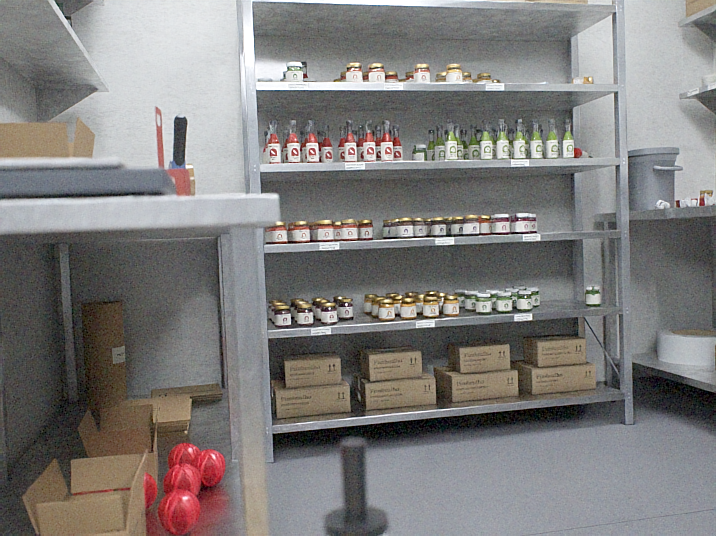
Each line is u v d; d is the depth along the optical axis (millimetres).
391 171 2765
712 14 3151
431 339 3200
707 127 3456
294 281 3058
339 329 2659
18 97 2413
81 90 2712
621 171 2881
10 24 1906
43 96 2684
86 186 945
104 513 1244
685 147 3433
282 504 2208
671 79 3403
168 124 2921
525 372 3000
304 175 2785
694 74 3429
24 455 2099
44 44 2105
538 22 2946
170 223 932
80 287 2874
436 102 2946
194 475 1647
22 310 2327
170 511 1448
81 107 2847
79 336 2881
